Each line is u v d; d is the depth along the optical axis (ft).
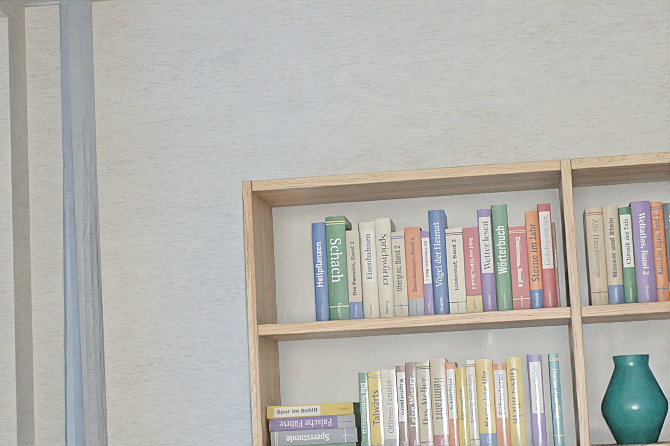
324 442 10.220
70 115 11.036
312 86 11.307
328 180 10.263
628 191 10.843
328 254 10.282
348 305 10.224
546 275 10.073
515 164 10.118
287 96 11.322
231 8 11.461
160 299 11.252
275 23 11.403
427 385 10.079
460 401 10.040
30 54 11.617
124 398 11.193
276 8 11.417
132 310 11.268
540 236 10.117
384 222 10.262
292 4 11.405
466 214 10.969
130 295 11.284
